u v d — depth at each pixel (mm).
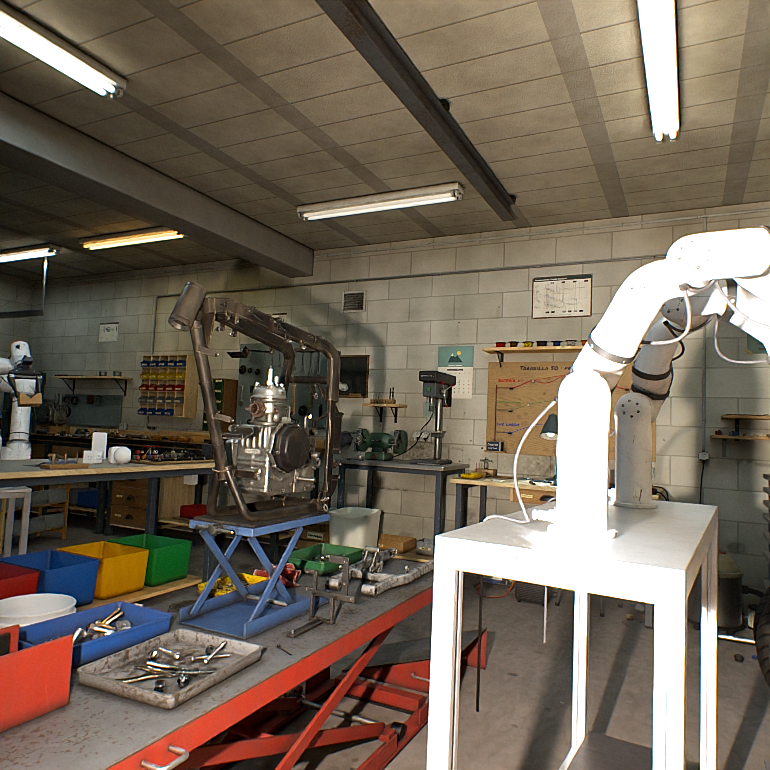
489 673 2792
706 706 1721
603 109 2969
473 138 3320
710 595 1744
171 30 2510
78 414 6805
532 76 2721
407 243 5167
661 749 864
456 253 4959
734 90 2761
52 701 1131
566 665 2931
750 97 2811
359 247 5377
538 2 2254
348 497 5218
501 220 4581
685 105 2902
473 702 2485
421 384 5001
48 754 987
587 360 1249
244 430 1578
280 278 5739
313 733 1632
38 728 1067
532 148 3406
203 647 1473
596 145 3338
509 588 4262
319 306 5515
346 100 2990
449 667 1037
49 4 2384
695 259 1051
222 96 3004
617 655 3096
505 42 2493
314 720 1641
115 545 3412
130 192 3752
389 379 5136
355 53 2610
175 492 5677
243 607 1795
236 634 1565
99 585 3044
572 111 3000
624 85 2759
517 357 4661
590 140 3285
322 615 1771
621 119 3055
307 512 1859
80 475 2788
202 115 3200
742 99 2830
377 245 5297
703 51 2495
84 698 1188
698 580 3565
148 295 6508
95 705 1161
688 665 3001
